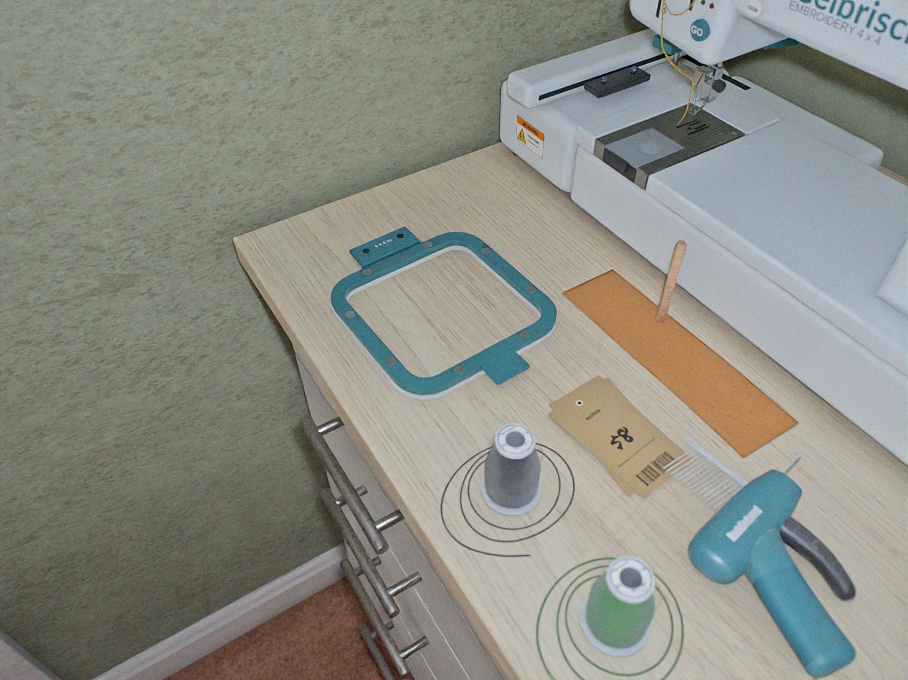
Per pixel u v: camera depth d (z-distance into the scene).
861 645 0.404
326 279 0.628
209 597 1.066
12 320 0.627
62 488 0.779
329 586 1.213
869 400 0.477
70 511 0.806
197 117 0.603
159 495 0.869
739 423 0.511
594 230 0.669
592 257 0.642
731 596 0.425
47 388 0.689
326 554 1.163
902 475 0.480
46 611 0.890
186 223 0.659
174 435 0.819
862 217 0.533
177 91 0.581
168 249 0.666
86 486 0.796
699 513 0.463
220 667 1.125
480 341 0.573
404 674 0.760
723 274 0.548
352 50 0.641
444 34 0.681
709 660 0.400
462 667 0.677
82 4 0.508
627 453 0.492
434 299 0.608
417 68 0.689
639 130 0.623
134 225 0.633
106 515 0.841
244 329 0.777
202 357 0.770
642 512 0.465
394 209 0.697
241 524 0.995
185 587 1.017
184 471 0.866
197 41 0.565
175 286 0.695
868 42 0.420
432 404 0.529
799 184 0.563
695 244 0.561
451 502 0.472
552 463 0.491
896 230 0.521
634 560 0.380
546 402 0.529
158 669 1.088
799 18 0.451
